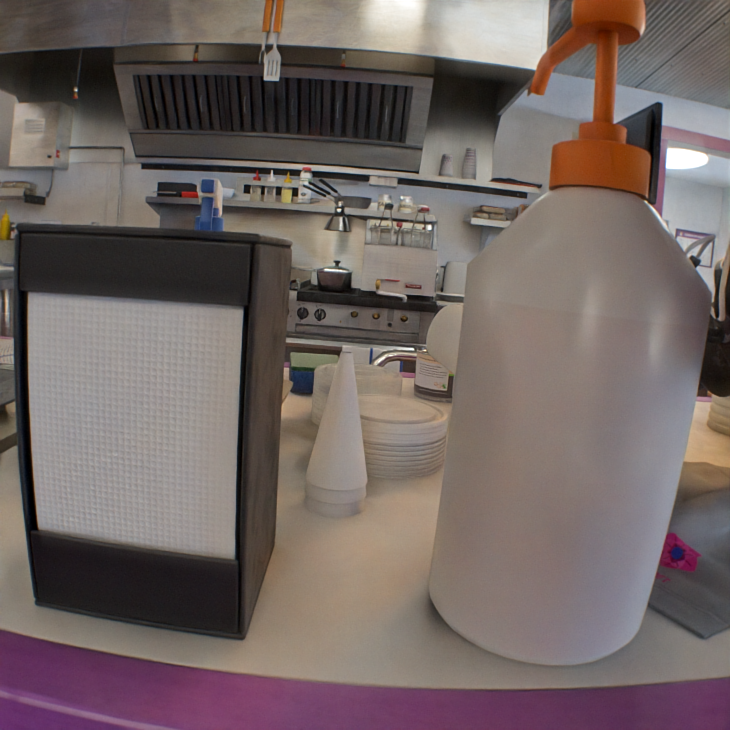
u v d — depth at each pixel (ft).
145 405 0.822
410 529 1.343
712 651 0.887
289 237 10.761
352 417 1.377
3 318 6.906
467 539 0.911
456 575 0.933
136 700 0.703
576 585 0.825
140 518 0.853
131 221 11.982
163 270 0.774
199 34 8.008
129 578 0.856
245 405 0.809
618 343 0.762
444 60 11.395
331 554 1.195
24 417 0.825
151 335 0.804
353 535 1.290
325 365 2.613
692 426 2.526
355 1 7.934
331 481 1.365
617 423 0.780
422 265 8.765
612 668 0.854
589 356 0.772
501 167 11.803
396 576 1.128
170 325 0.802
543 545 0.828
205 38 8.021
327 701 0.756
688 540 1.262
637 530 0.822
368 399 1.883
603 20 0.825
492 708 0.759
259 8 7.945
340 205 9.371
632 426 0.781
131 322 0.801
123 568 0.853
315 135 10.543
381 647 0.897
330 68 9.342
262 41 8.040
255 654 0.848
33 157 11.067
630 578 0.842
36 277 0.774
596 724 0.722
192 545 0.861
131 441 0.832
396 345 9.024
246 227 10.726
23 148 11.029
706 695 0.768
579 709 0.755
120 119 11.578
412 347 9.030
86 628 0.842
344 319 9.014
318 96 9.774
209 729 0.675
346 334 9.041
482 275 0.881
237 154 10.950
